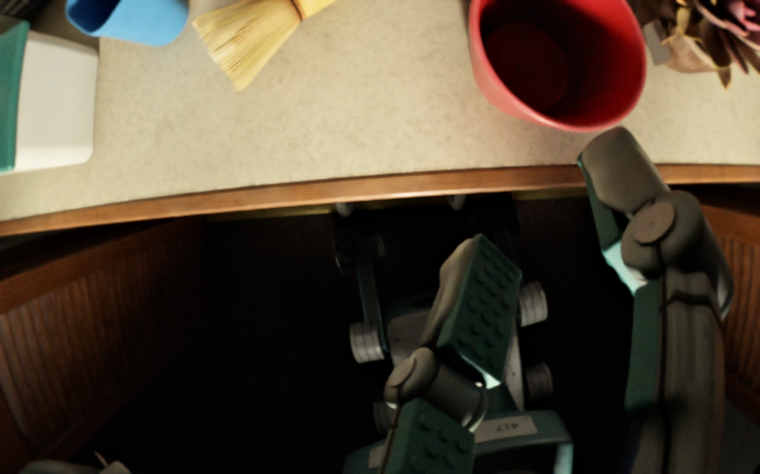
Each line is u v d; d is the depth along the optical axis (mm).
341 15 277
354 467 446
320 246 1231
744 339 475
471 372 71
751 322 462
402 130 288
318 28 279
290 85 287
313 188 298
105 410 654
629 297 1009
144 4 210
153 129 297
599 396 1267
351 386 1300
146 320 879
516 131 284
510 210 1052
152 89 292
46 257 624
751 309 462
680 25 188
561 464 395
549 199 1172
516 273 93
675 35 199
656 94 270
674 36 201
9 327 417
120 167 304
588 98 232
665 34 209
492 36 267
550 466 395
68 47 239
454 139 287
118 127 299
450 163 290
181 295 1082
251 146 296
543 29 261
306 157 295
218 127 295
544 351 1247
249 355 1304
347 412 1318
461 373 72
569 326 1230
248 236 1239
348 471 444
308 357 1291
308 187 298
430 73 281
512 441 402
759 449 461
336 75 285
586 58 239
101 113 298
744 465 497
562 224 1181
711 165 275
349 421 1324
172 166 301
